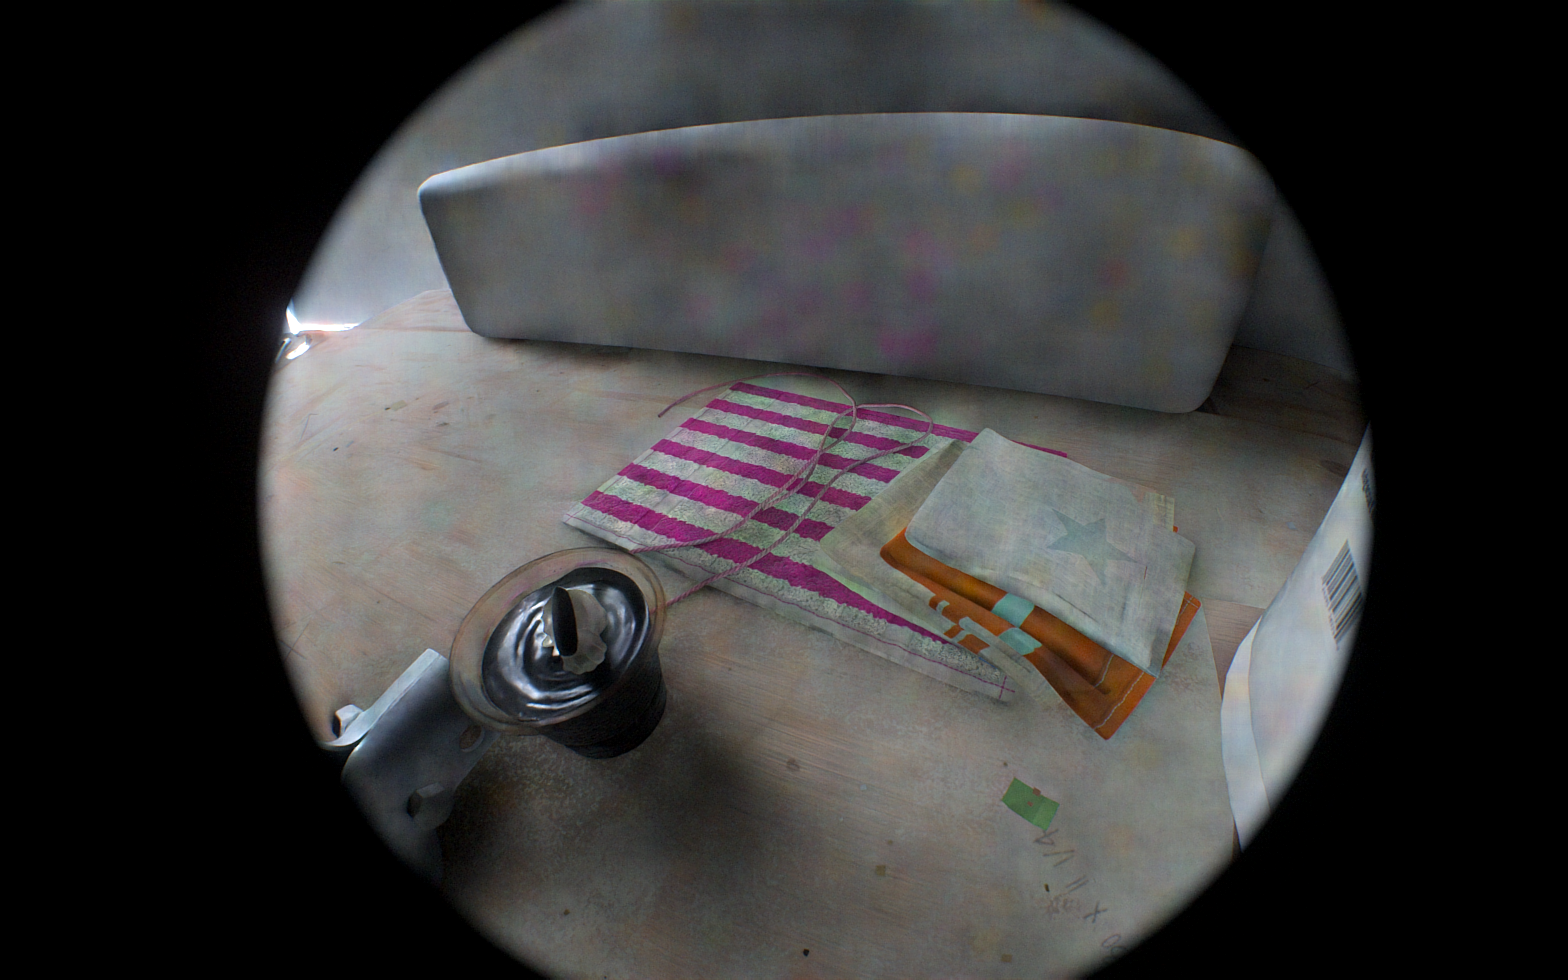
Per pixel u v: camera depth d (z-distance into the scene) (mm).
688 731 236
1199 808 187
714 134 406
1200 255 330
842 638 270
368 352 719
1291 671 164
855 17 480
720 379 530
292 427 537
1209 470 368
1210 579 285
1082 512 316
